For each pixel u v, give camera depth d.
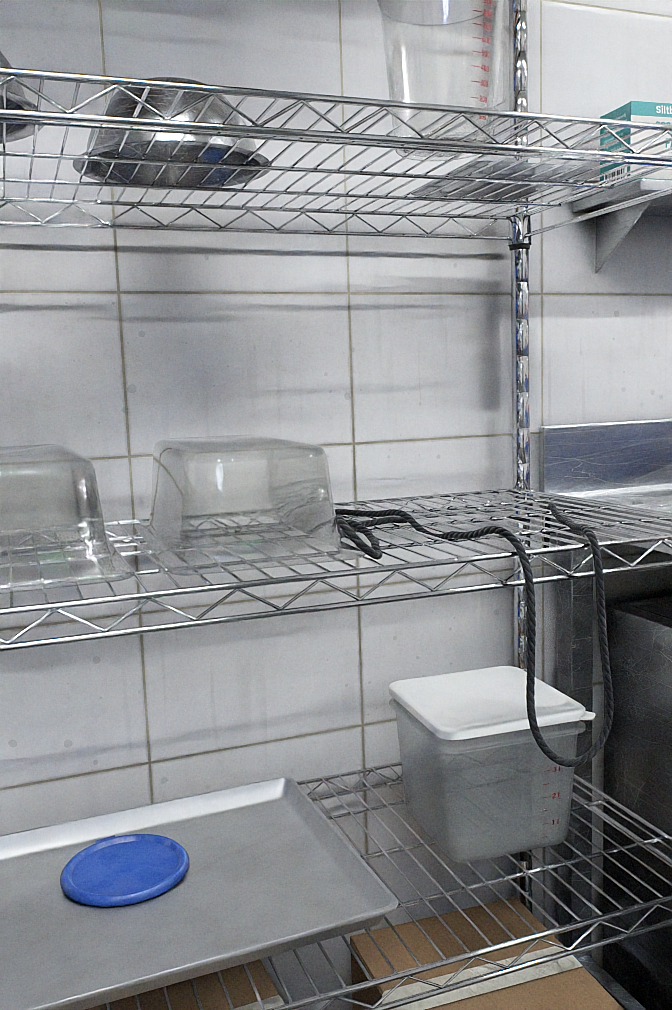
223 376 1.133
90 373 1.075
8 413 1.048
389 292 1.199
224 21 1.084
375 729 1.267
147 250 1.082
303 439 1.180
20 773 1.100
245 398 1.146
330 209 1.130
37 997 0.788
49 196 1.003
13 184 1.022
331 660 1.231
